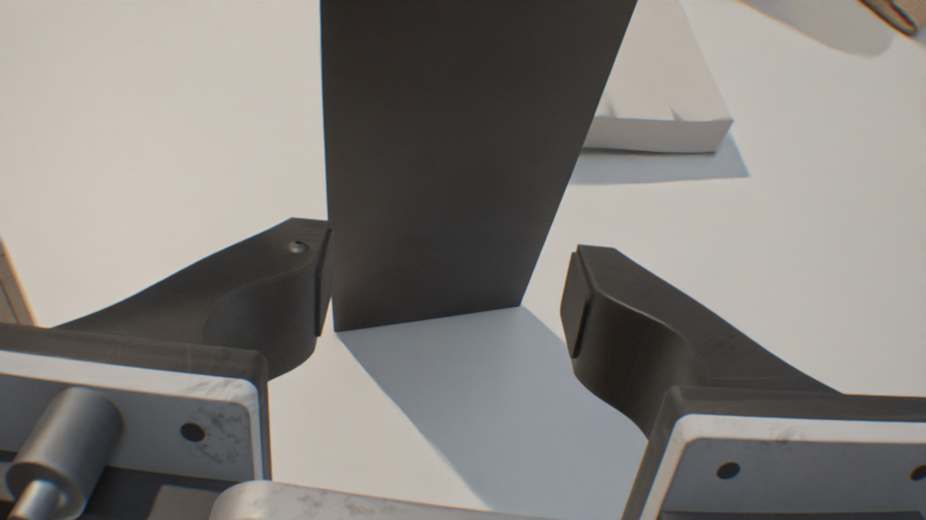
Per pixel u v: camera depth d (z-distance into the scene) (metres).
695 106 0.327
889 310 0.311
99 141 0.307
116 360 0.084
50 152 0.301
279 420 0.254
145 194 0.296
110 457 0.085
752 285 0.308
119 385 0.080
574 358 0.148
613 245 0.310
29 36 0.335
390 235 0.227
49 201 0.288
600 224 0.315
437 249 0.240
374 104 0.177
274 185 0.306
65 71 0.326
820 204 0.338
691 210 0.326
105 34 0.341
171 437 0.083
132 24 0.346
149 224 0.289
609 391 0.141
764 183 0.340
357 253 0.231
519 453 0.259
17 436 0.083
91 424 0.076
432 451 0.255
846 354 0.296
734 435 0.085
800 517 0.091
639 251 0.310
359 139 0.186
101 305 0.268
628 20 0.171
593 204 0.320
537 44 0.172
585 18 0.168
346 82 0.168
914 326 0.308
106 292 0.271
